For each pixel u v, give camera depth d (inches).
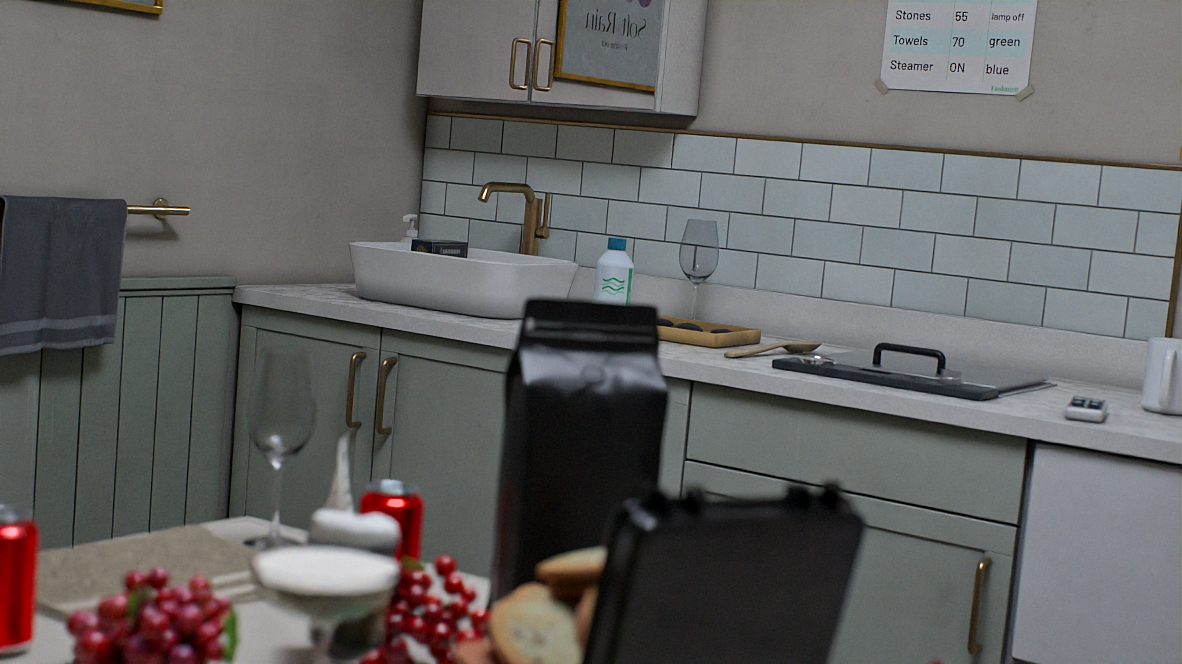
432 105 152.16
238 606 64.14
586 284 142.54
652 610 44.45
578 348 61.91
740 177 133.96
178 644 53.34
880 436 103.66
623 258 118.54
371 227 148.05
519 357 62.65
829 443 105.67
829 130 129.70
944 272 124.48
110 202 120.11
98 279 119.75
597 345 62.13
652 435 61.62
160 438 130.13
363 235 147.30
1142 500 94.46
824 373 108.92
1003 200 121.68
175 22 126.25
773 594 46.62
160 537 71.54
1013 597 99.99
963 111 123.46
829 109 129.62
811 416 106.31
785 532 45.99
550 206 144.74
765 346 118.14
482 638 57.56
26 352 115.32
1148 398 105.25
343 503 73.12
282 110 136.92
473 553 122.46
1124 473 94.98
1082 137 118.52
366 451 127.84
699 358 113.12
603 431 60.81
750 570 45.81
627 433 61.12
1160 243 115.42
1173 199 114.80
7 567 54.97
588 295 142.47
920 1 124.91
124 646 52.57
